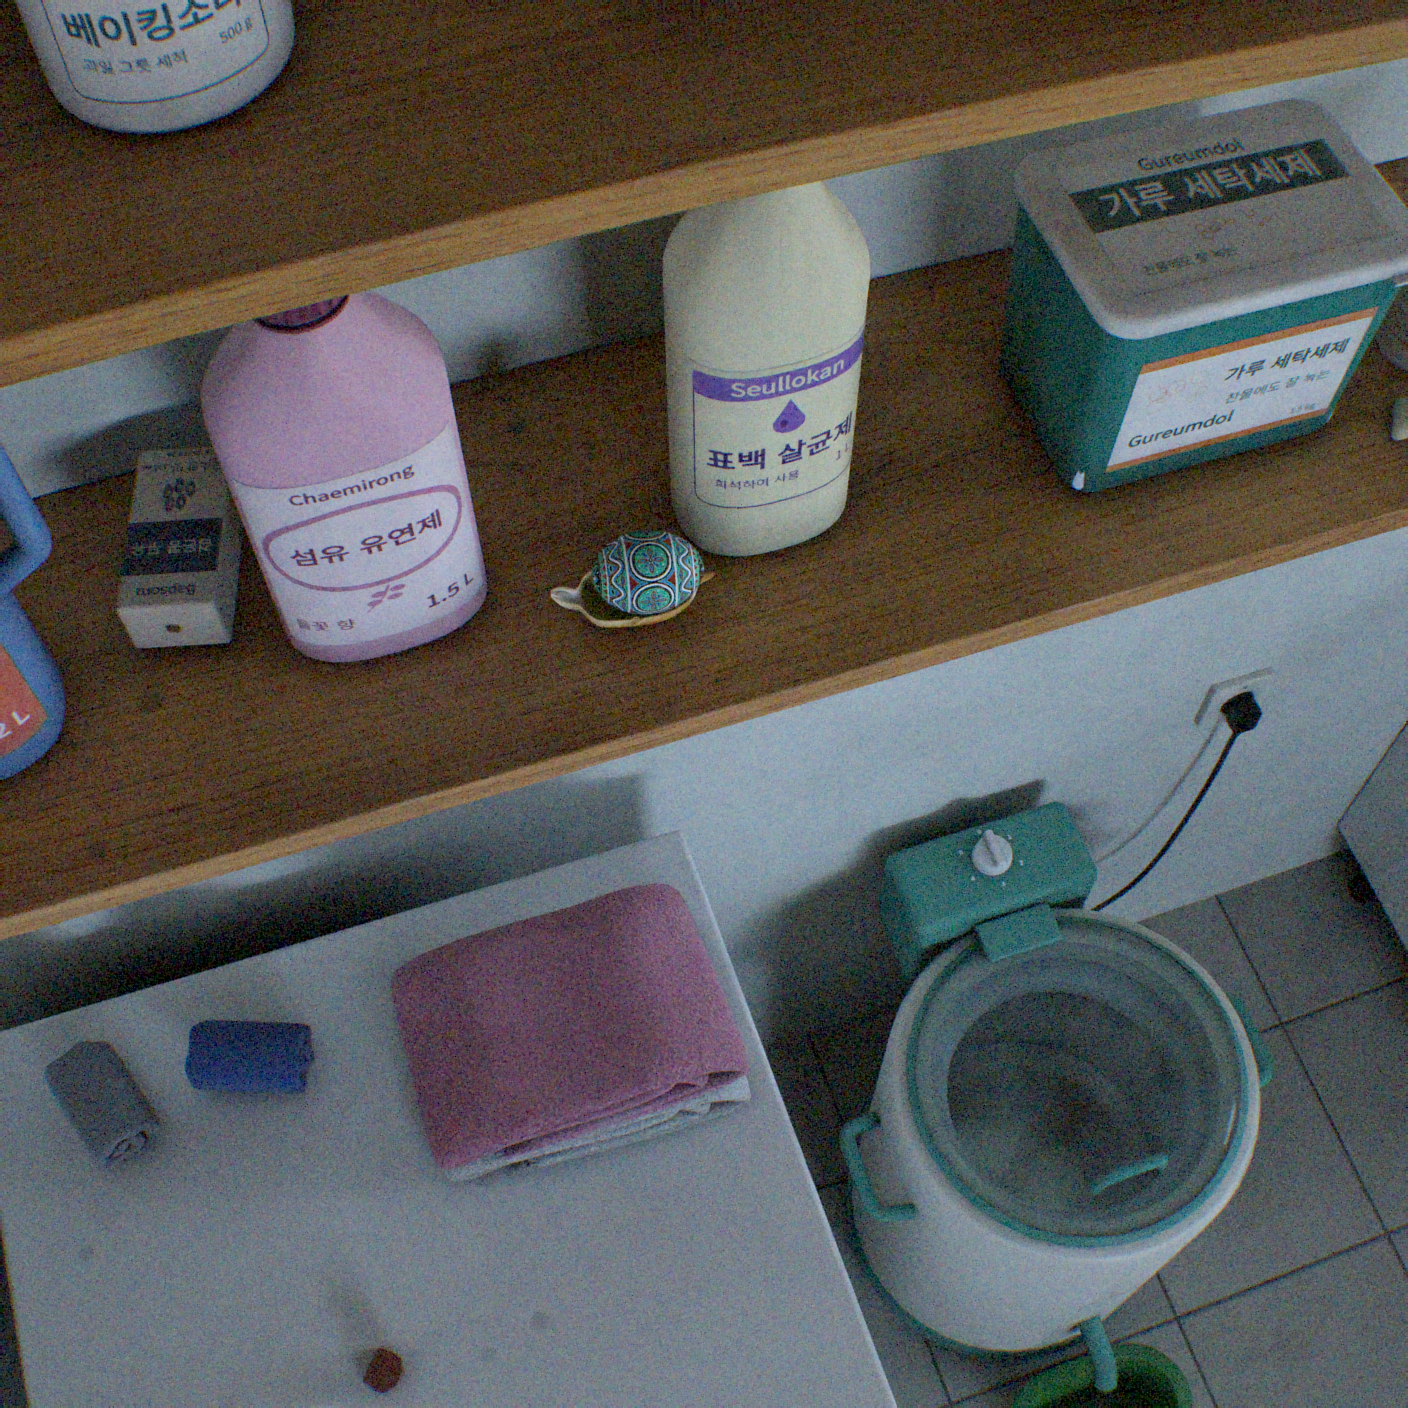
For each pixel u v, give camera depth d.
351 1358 1.182
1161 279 0.810
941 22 0.589
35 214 0.542
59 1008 1.464
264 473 0.736
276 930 1.474
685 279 0.750
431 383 0.736
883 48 0.581
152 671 0.876
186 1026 1.310
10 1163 1.253
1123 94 0.583
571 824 1.487
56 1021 1.311
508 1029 1.200
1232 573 0.921
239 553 0.900
